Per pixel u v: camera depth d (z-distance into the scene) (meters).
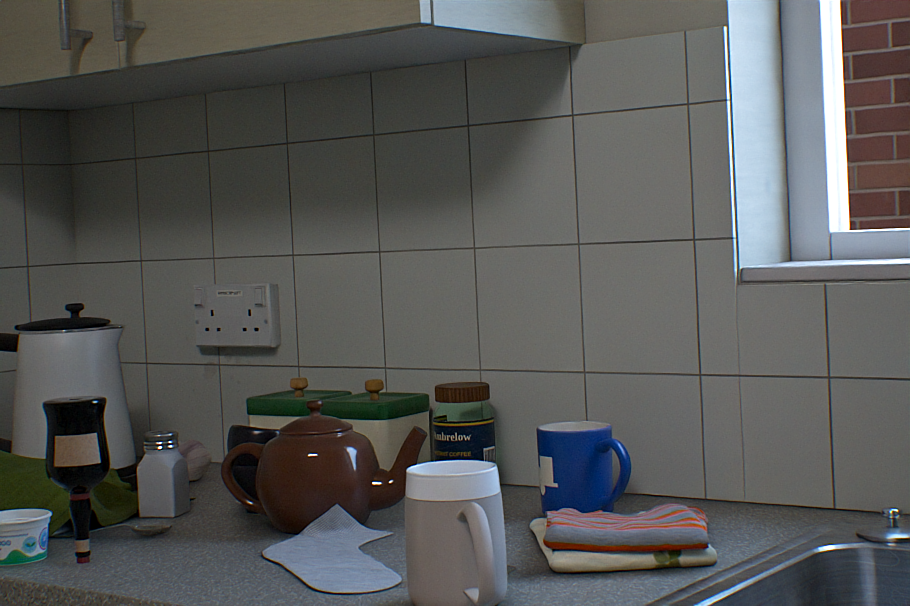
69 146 2.323
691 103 1.693
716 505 1.671
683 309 1.711
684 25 1.702
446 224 1.904
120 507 1.803
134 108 2.236
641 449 1.752
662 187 1.720
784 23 1.770
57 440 1.504
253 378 2.117
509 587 1.339
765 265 1.677
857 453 1.597
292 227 2.060
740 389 1.674
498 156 1.852
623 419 1.765
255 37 1.668
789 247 1.780
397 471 1.629
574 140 1.786
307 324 2.052
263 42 1.661
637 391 1.752
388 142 1.953
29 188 2.262
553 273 1.813
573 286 1.797
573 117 1.786
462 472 1.319
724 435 1.688
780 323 1.642
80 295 2.328
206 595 1.364
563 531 1.376
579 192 1.786
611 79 1.753
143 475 1.761
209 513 1.772
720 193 1.677
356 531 1.608
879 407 1.581
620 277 1.758
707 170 1.685
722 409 1.688
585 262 1.785
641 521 1.417
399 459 1.631
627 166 1.745
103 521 1.726
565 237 1.800
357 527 1.614
